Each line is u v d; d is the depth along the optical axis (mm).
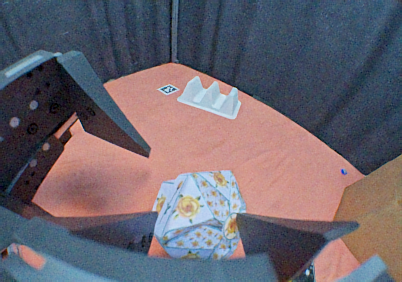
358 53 191
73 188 202
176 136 323
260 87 481
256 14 311
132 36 436
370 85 212
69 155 246
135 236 63
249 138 347
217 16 402
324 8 189
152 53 553
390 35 113
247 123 386
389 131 203
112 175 237
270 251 51
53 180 199
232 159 298
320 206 234
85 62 66
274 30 321
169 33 537
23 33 148
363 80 222
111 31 363
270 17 298
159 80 506
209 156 297
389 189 116
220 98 437
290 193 254
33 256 98
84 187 209
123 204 206
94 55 371
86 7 245
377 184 153
